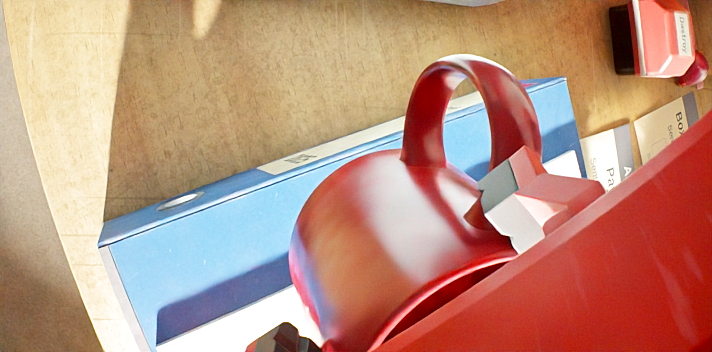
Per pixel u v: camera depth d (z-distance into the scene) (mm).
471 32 462
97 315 382
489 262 139
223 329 333
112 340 386
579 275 82
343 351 150
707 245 67
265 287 344
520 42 478
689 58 451
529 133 150
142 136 385
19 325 1030
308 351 168
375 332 139
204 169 401
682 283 66
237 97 405
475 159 385
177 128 393
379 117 441
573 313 78
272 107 414
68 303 1067
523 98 156
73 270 374
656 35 455
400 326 250
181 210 330
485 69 163
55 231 1051
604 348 69
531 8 480
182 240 326
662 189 80
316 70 423
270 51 410
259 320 340
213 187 379
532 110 155
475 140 384
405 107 447
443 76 195
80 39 365
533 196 120
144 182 388
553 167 401
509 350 82
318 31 421
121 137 380
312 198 222
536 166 132
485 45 467
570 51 497
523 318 85
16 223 1021
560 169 403
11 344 1024
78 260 375
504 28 472
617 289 75
